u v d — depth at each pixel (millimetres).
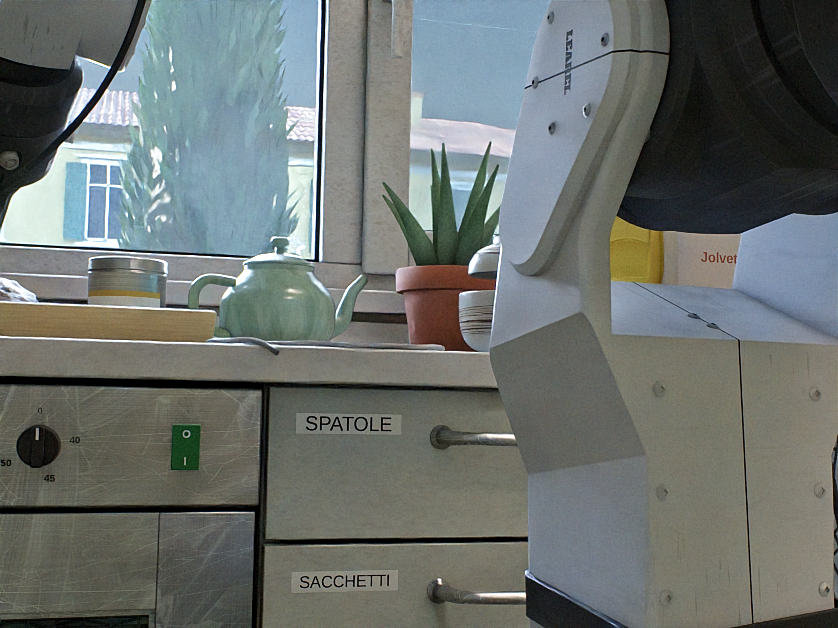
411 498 954
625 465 505
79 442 872
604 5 467
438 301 1346
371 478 946
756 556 507
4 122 631
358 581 937
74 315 974
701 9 452
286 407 931
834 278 556
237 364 901
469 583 963
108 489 876
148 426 887
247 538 902
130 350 880
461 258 1369
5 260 1454
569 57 491
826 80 415
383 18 1586
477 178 1392
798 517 518
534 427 563
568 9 495
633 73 459
